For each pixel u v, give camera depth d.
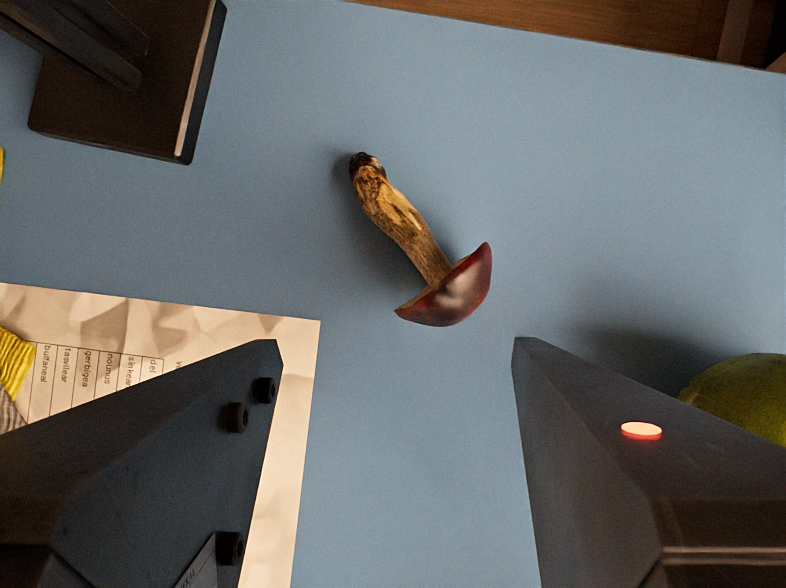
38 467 0.070
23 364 0.219
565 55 0.202
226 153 0.215
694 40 1.075
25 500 0.062
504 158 0.203
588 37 1.098
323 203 0.210
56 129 0.211
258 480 0.133
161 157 0.209
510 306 0.201
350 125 0.210
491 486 0.200
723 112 0.195
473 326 0.203
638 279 0.196
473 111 0.205
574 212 0.200
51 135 0.216
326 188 0.210
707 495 0.060
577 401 0.092
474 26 0.206
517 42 0.204
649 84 0.198
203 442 0.100
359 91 0.210
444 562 0.201
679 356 0.194
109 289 0.219
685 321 0.194
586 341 0.198
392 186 0.208
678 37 1.078
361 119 0.210
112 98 0.209
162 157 0.209
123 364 0.217
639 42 1.087
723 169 0.194
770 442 0.074
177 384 0.107
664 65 0.198
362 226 0.208
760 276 0.192
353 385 0.207
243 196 0.214
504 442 0.200
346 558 0.205
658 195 0.197
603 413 0.086
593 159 0.199
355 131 0.210
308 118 0.212
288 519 0.208
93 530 0.067
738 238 0.193
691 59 0.197
